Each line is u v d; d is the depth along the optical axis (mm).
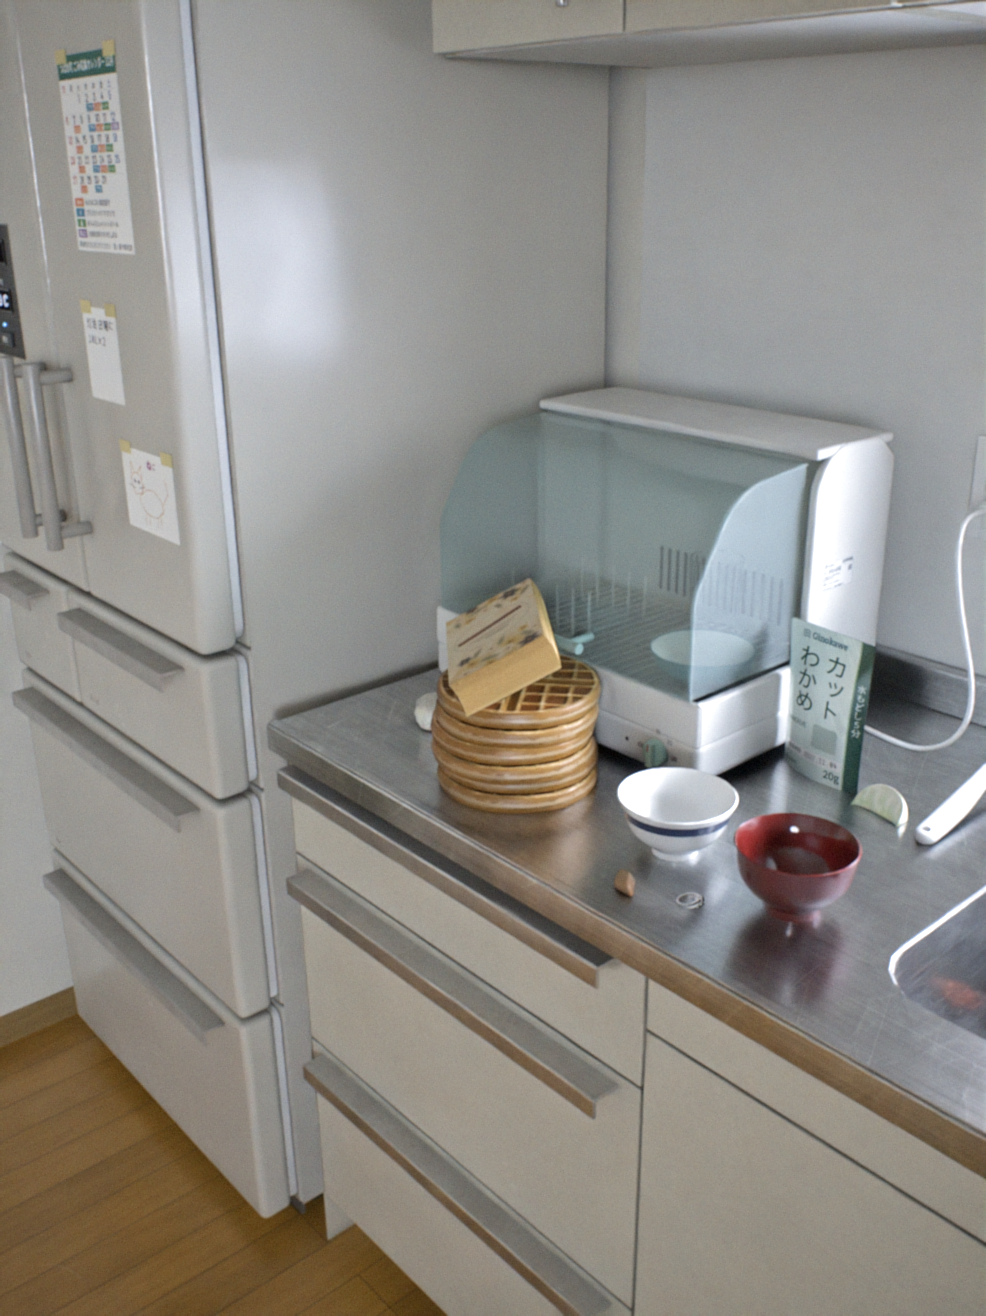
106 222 1399
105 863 1937
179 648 1551
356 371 1525
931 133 1372
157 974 1832
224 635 1503
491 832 1266
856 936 1087
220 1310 1726
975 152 1340
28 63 1453
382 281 1515
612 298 1792
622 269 1764
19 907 2214
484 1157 1432
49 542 1614
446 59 1490
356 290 1494
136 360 1428
